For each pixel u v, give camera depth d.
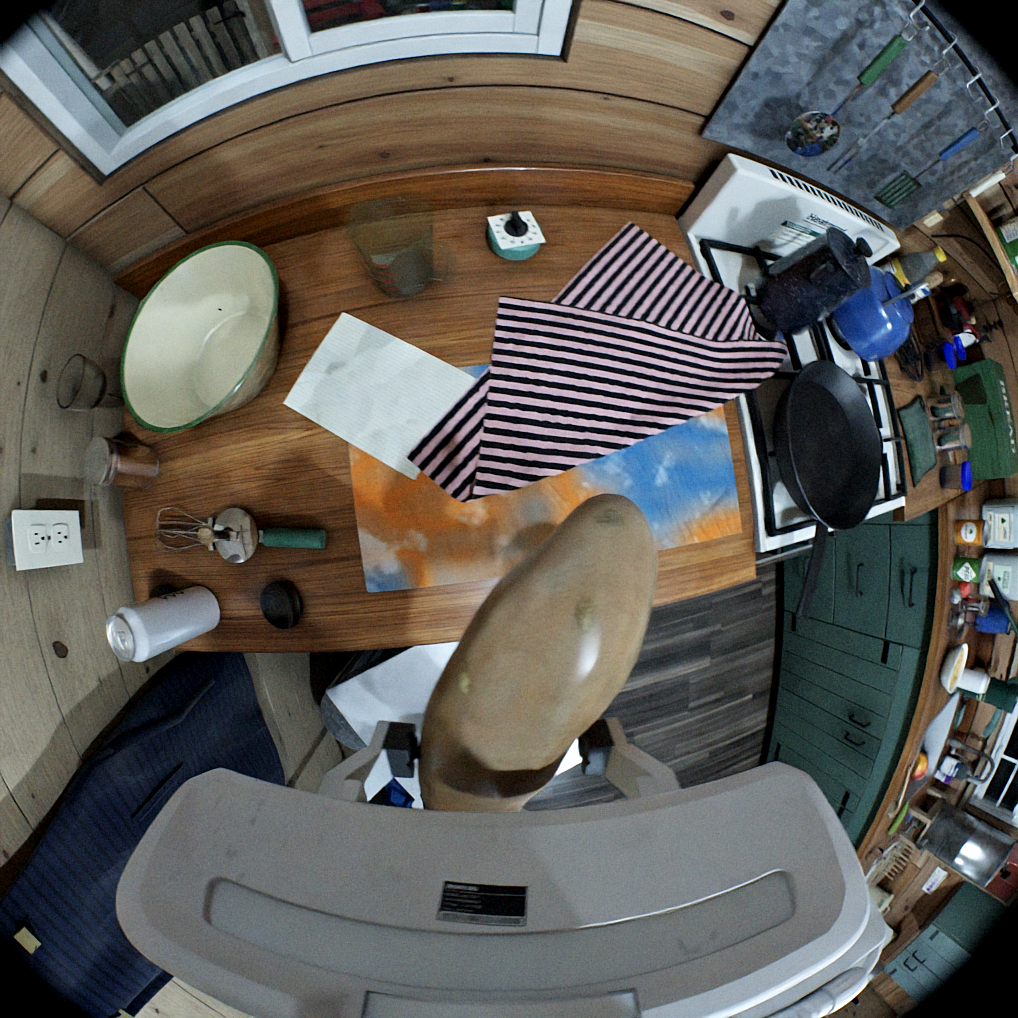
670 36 0.165
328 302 0.455
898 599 0.718
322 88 0.223
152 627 0.291
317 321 0.453
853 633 0.906
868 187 0.283
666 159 0.379
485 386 0.460
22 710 0.151
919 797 0.512
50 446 0.277
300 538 0.419
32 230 0.154
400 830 0.073
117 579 0.393
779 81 0.171
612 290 0.476
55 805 0.129
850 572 0.944
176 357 0.403
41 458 0.261
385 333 0.457
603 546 0.105
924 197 0.224
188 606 0.365
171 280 0.339
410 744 0.119
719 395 0.464
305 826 0.069
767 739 1.394
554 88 0.271
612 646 0.096
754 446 0.477
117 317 0.390
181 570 0.429
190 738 0.403
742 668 1.395
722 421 0.479
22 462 0.226
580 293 0.473
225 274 0.377
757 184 0.336
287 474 0.444
